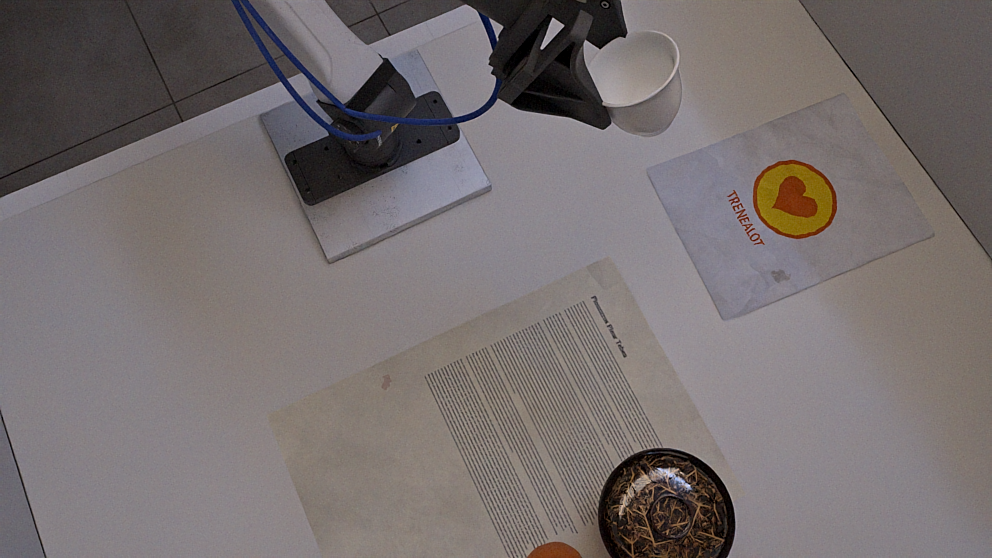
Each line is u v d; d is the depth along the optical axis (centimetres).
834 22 99.1
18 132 182.6
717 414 86.5
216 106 185.0
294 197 94.3
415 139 94.0
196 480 84.0
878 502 83.7
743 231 92.9
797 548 82.2
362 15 193.1
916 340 89.2
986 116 84.0
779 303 90.5
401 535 82.3
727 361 88.3
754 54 100.8
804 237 92.6
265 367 87.8
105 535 82.2
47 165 180.0
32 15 192.5
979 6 79.0
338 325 89.4
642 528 75.2
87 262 91.6
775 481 84.3
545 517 83.0
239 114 98.1
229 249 92.2
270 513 83.0
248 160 95.8
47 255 91.8
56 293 90.4
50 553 81.7
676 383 87.5
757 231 93.0
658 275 91.4
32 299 90.2
